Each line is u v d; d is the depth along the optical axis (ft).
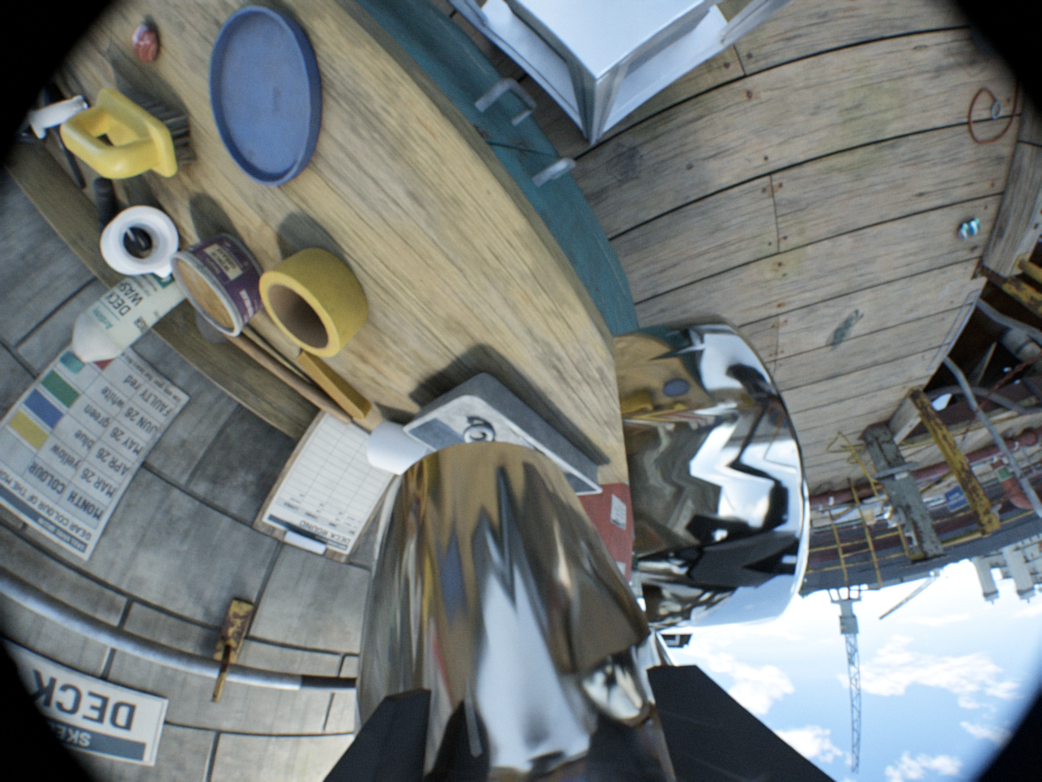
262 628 0.785
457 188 0.384
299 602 1.047
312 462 1.285
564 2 0.183
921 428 3.299
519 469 0.212
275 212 0.407
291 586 1.051
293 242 0.487
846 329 2.341
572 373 0.754
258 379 1.120
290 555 1.125
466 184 0.377
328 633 1.099
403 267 0.546
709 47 0.668
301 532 1.203
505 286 0.558
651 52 0.753
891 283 1.524
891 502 2.707
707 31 0.570
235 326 0.546
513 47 0.946
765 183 1.566
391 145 0.312
